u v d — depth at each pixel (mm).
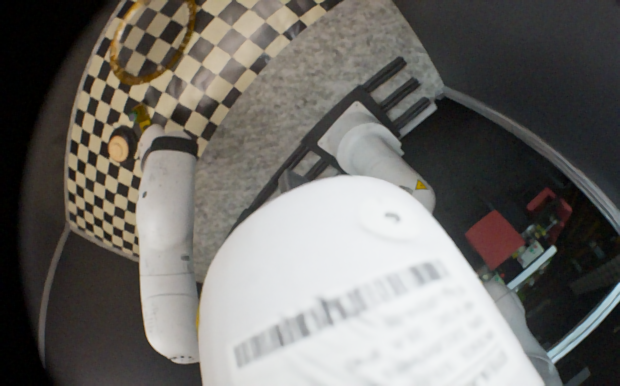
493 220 1898
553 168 2665
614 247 2391
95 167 202
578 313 4251
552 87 167
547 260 2006
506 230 1780
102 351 182
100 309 241
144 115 219
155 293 147
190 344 157
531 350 146
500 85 270
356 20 283
